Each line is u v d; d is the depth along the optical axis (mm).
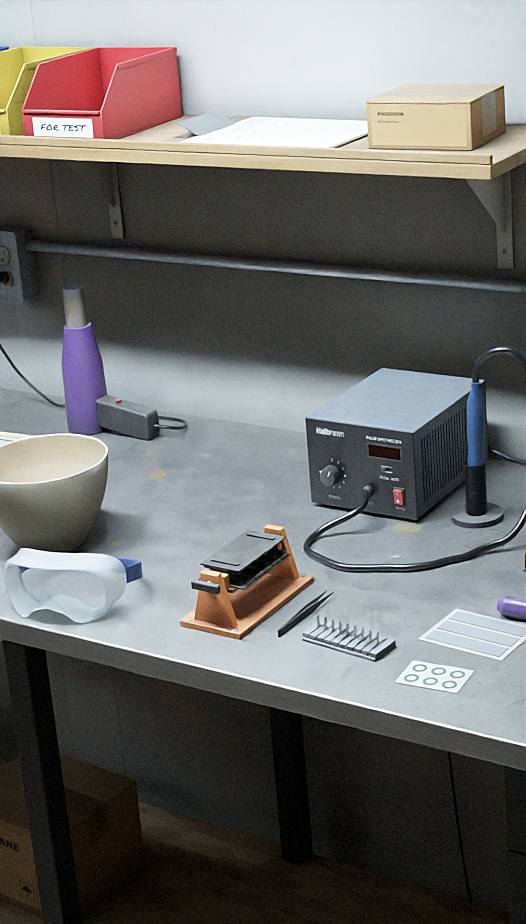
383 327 2541
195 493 2462
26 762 2263
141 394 2852
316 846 2968
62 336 2908
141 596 2158
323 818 2936
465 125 2168
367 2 2381
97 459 2350
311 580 2147
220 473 2526
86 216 2792
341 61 2434
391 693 1873
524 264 2378
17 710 2238
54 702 3226
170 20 2574
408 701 1853
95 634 2071
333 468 2327
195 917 2769
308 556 2226
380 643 1963
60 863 2310
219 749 3022
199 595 2048
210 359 2745
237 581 2045
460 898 2823
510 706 1824
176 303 2746
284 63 2488
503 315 2422
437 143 2196
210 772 3054
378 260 2508
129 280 2785
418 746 2767
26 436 2612
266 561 2101
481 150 2176
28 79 2549
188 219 2678
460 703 1839
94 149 2425
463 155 2105
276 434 2659
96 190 2702
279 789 2846
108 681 3124
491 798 2718
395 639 1989
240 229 2628
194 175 2643
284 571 2149
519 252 2376
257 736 2960
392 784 2824
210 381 2760
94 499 2269
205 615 2053
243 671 1950
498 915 2704
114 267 2794
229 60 2539
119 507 2439
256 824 3032
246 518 2361
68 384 2711
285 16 2461
